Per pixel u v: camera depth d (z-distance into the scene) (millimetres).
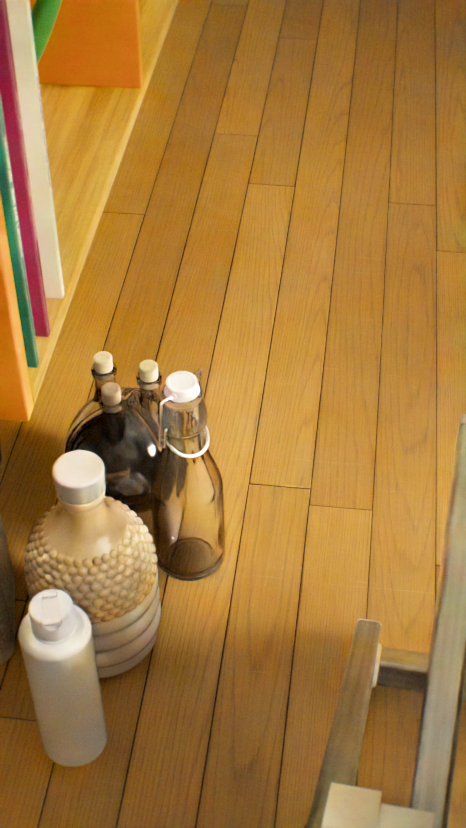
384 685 898
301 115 1593
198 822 870
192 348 1252
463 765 902
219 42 1747
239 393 1202
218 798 884
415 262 1357
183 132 1564
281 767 904
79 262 1069
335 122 1580
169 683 957
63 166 1177
